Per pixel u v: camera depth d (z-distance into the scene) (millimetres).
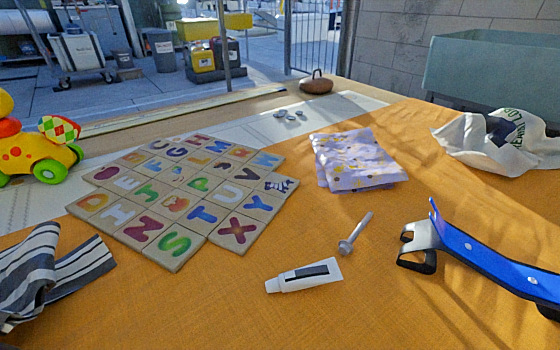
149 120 647
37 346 240
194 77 3646
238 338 243
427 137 572
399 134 585
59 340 244
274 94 819
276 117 663
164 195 403
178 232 341
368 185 409
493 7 1780
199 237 334
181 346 238
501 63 1333
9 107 404
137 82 3795
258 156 497
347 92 831
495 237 340
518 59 1277
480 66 1408
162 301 273
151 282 291
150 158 493
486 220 365
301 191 422
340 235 346
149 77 4011
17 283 250
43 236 266
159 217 363
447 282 288
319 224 362
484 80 1415
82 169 481
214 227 348
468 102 1541
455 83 1534
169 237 336
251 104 749
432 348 236
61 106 3014
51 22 4390
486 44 1354
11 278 253
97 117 2746
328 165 444
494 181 439
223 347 237
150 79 3919
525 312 262
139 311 265
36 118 2729
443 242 272
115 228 346
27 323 257
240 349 236
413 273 298
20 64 4732
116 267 307
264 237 344
